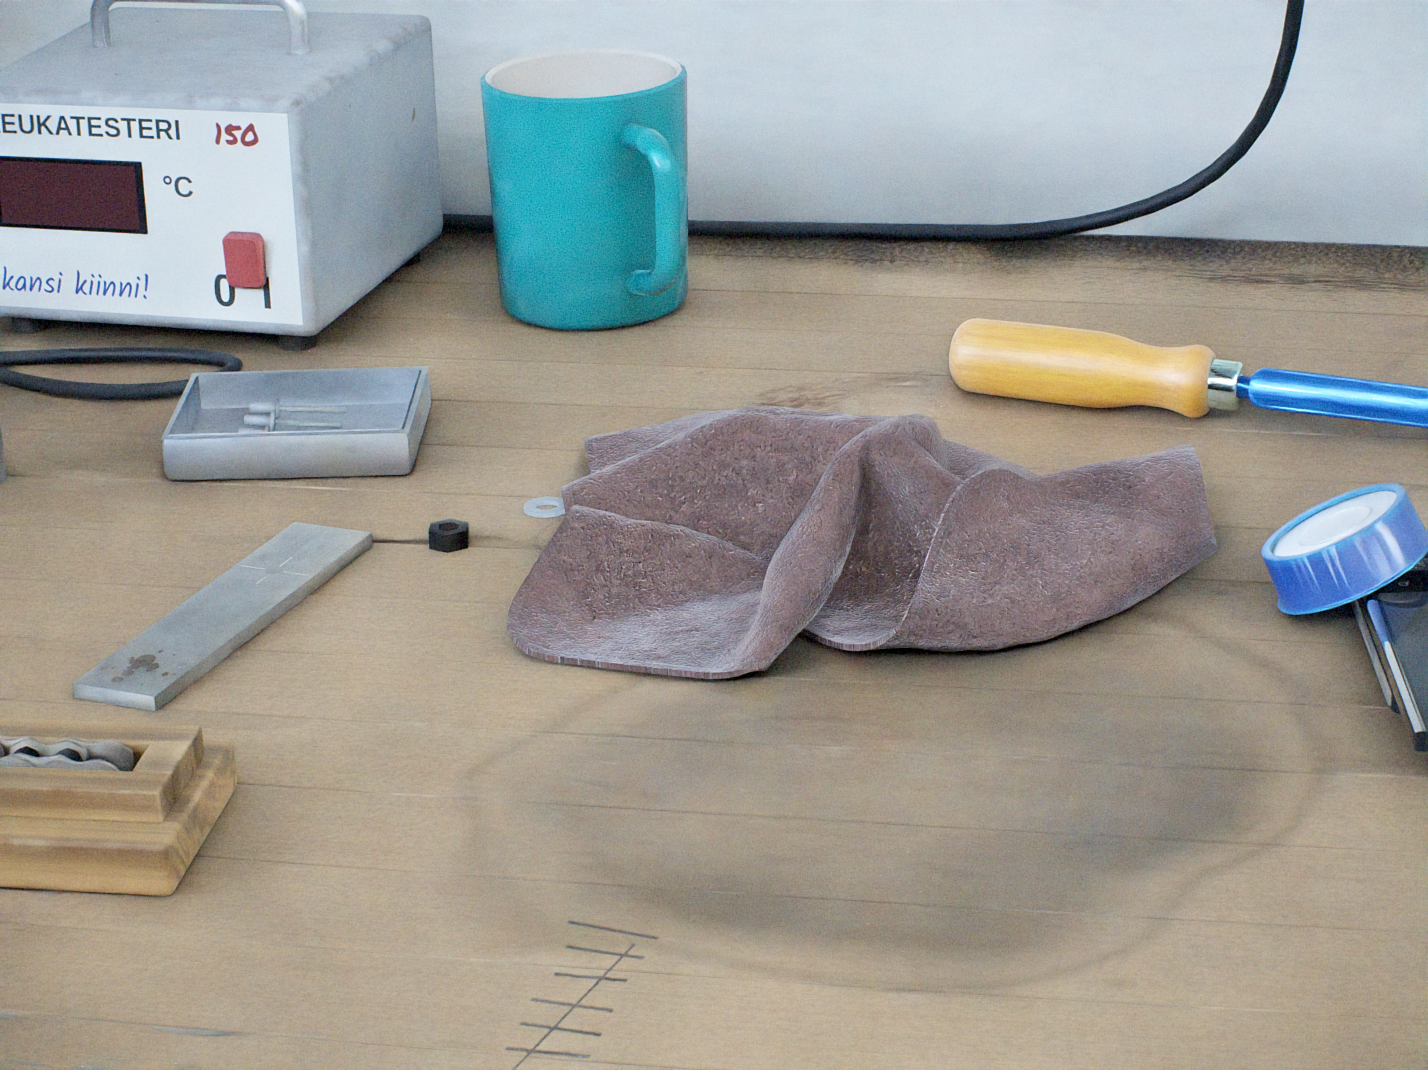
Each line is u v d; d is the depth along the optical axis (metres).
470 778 1.018
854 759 1.021
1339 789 0.991
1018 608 1.083
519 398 1.316
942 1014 0.883
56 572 1.174
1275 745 1.019
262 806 1.005
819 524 1.098
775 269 1.451
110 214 1.367
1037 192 1.496
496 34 1.517
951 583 1.083
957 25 1.475
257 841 0.985
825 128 1.504
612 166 1.355
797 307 1.404
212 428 1.286
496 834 0.985
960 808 0.990
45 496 1.240
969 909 0.934
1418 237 1.470
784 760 1.022
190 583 1.161
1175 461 1.152
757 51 1.497
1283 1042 0.863
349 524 1.205
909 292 1.417
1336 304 1.388
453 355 1.364
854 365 1.338
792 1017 0.884
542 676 1.082
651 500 1.162
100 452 1.279
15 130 1.366
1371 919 0.919
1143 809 0.985
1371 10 1.436
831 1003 0.890
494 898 0.949
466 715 1.058
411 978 0.909
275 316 1.363
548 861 0.968
